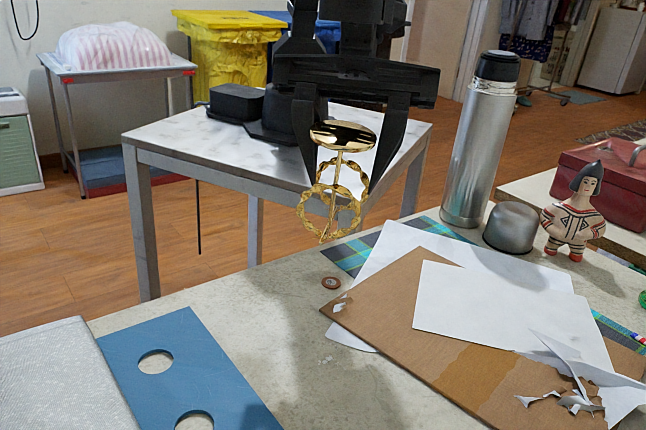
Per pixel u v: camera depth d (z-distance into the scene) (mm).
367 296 584
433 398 464
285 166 827
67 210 2199
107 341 485
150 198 968
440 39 4527
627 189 848
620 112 4736
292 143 909
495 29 4335
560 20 4008
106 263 1875
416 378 484
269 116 946
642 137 4022
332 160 461
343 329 536
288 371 478
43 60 2152
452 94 4568
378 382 475
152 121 2801
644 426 456
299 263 643
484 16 4149
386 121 425
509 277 652
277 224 2252
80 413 405
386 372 487
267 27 2391
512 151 3443
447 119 4008
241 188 826
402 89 432
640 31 4990
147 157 890
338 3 351
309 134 440
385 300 579
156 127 940
